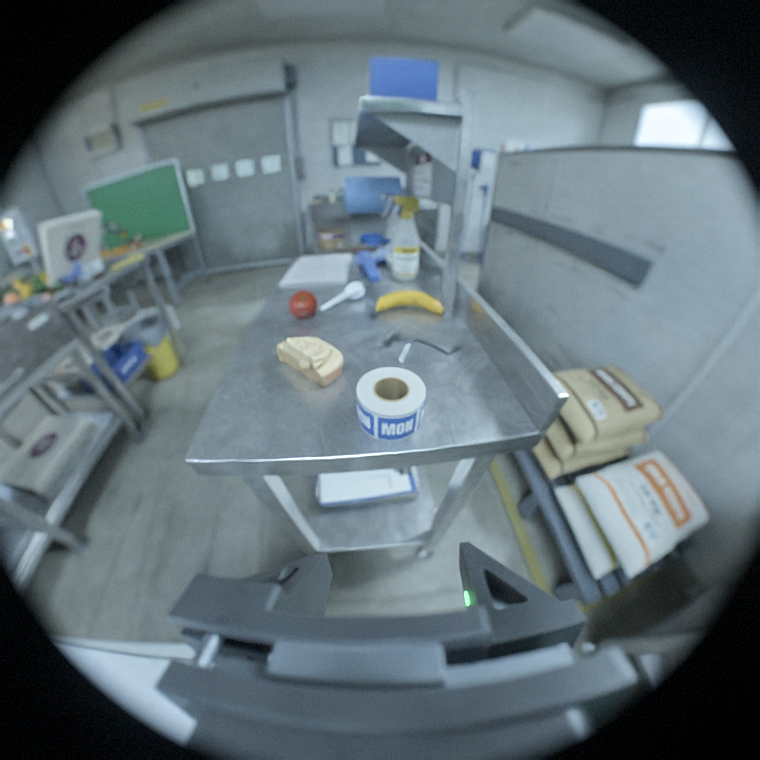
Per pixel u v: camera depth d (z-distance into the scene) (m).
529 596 0.067
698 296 0.637
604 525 0.596
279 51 2.028
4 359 0.549
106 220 2.607
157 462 1.167
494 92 2.481
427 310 0.605
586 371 0.909
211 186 2.903
